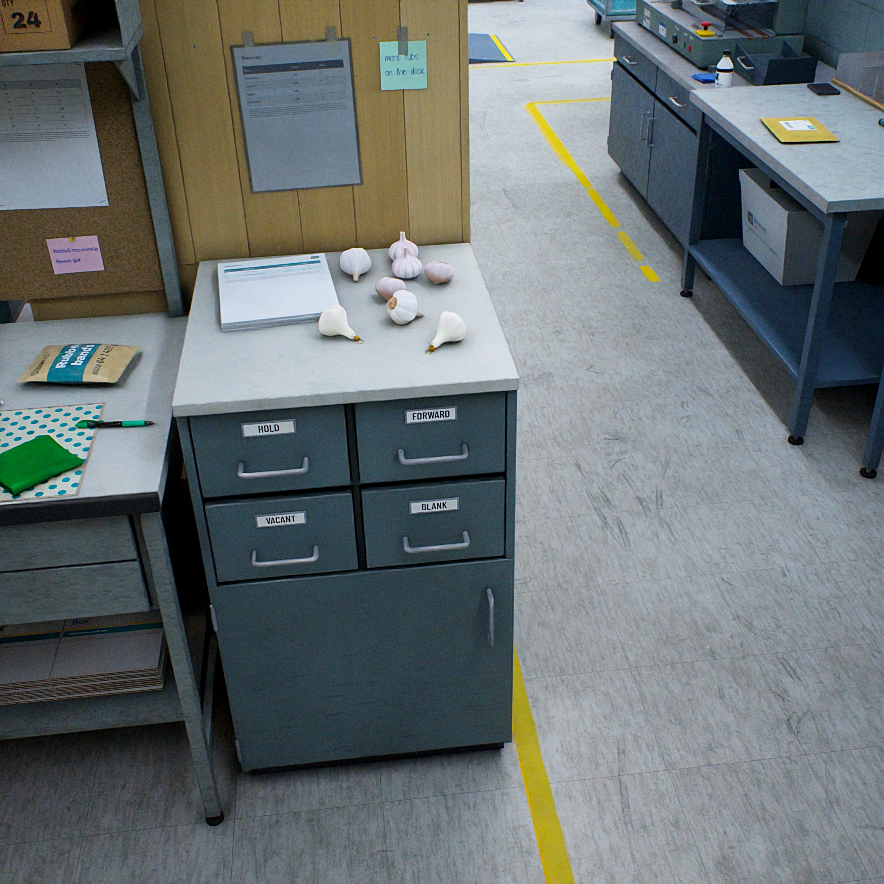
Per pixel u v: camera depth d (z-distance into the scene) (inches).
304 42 79.13
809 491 122.04
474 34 329.30
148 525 69.23
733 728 92.55
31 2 66.73
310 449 71.05
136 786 88.86
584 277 174.22
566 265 178.55
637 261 179.23
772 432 132.88
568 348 153.27
